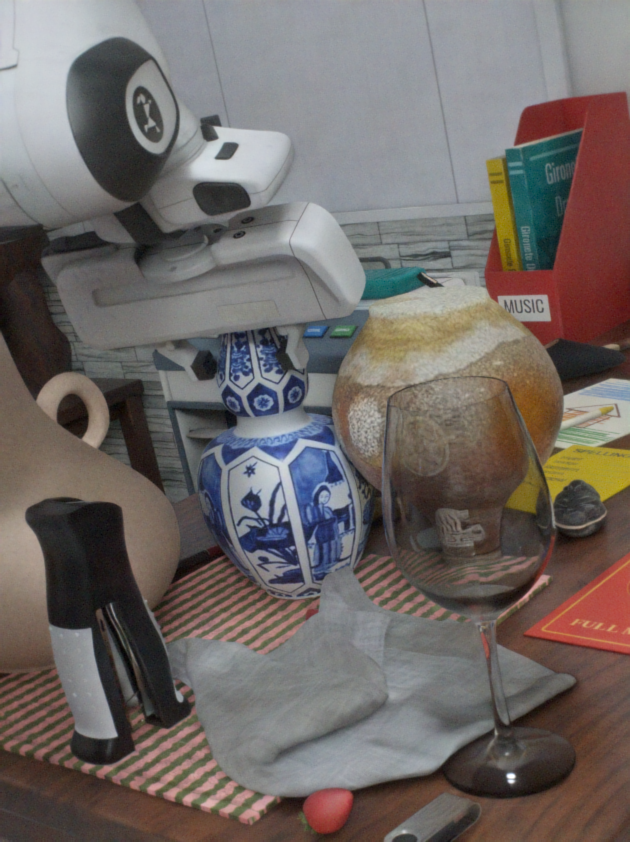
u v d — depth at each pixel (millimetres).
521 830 611
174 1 2024
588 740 681
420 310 799
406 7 1782
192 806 680
